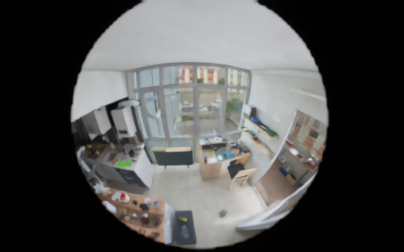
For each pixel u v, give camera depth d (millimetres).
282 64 660
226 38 490
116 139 1472
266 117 1387
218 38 508
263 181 1618
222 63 1423
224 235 648
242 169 1717
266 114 1383
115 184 1264
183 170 2199
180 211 914
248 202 1214
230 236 608
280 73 906
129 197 702
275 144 1144
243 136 2207
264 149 1284
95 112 884
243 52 716
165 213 726
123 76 1175
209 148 2027
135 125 1718
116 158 1236
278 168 1846
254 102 1713
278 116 1096
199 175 2066
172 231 634
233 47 643
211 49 772
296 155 1316
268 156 1269
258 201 1163
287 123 916
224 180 1885
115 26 159
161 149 1917
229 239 553
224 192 1566
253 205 1113
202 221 959
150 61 1047
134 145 1773
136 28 256
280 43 310
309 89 499
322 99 311
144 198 774
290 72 715
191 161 2191
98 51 263
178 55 975
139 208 612
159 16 222
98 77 594
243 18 226
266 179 1645
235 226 782
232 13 210
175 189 1633
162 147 1977
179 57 1075
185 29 387
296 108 744
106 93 808
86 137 958
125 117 1340
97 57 324
